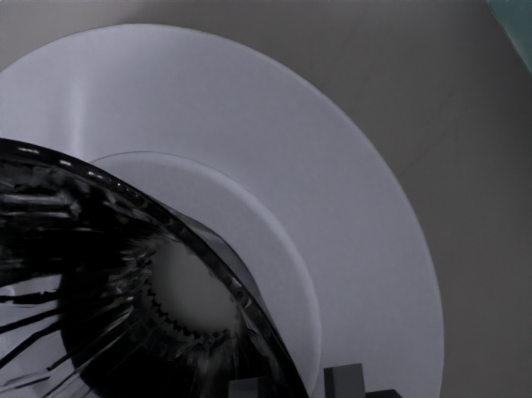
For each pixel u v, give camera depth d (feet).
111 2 1.104
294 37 1.067
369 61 1.055
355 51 1.056
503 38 1.021
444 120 1.050
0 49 1.144
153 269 1.158
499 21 0.928
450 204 1.067
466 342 1.094
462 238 1.071
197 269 1.146
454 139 1.052
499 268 1.069
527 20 0.922
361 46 1.054
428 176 1.066
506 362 1.088
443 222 1.073
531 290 1.067
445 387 1.109
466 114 1.044
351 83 1.064
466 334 1.092
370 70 1.057
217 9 1.080
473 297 1.082
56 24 1.123
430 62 1.042
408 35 1.041
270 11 1.067
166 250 1.149
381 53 1.051
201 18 1.086
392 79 1.054
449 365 1.103
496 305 1.078
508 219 1.057
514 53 1.021
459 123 1.048
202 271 1.145
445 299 1.089
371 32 1.049
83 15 1.114
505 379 1.092
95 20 1.112
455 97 1.043
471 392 1.104
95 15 1.111
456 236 1.072
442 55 1.037
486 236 1.065
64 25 1.122
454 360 1.101
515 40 0.928
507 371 1.090
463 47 1.031
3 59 1.146
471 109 1.042
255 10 1.071
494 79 1.031
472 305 1.084
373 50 1.052
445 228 1.073
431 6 1.030
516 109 1.032
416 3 1.033
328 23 1.057
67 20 1.120
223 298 1.146
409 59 1.046
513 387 1.092
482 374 1.097
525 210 1.051
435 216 1.073
